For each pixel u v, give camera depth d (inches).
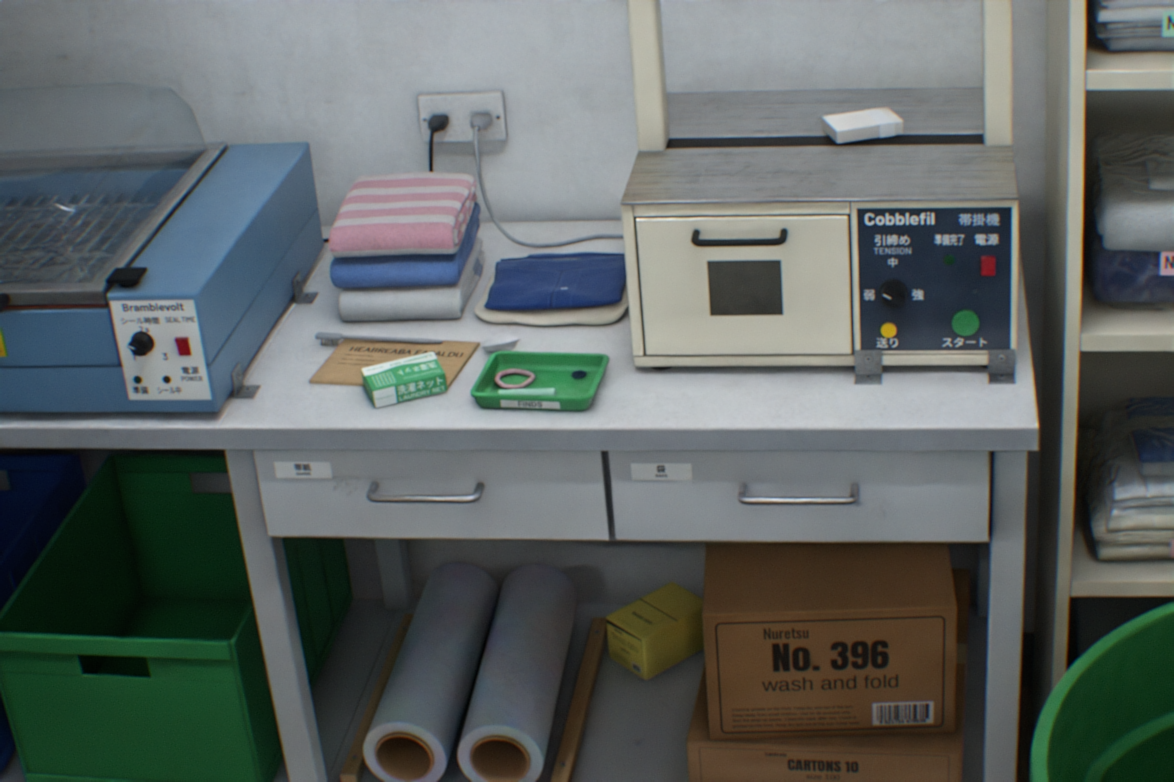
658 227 91.34
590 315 100.30
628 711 112.77
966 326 91.12
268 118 112.90
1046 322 108.58
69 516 115.70
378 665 118.68
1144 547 100.41
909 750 101.92
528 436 91.59
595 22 107.58
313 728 104.18
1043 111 106.17
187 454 124.12
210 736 106.03
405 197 103.60
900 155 93.54
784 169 93.01
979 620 117.78
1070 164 89.80
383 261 101.37
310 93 111.83
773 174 92.56
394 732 106.31
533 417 92.23
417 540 124.54
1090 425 113.46
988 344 91.68
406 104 111.33
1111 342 93.59
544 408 92.57
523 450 92.54
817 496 91.43
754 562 104.35
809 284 91.55
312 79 111.43
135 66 112.56
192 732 106.09
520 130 111.09
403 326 102.04
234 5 110.02
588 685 113.96
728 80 108.02
